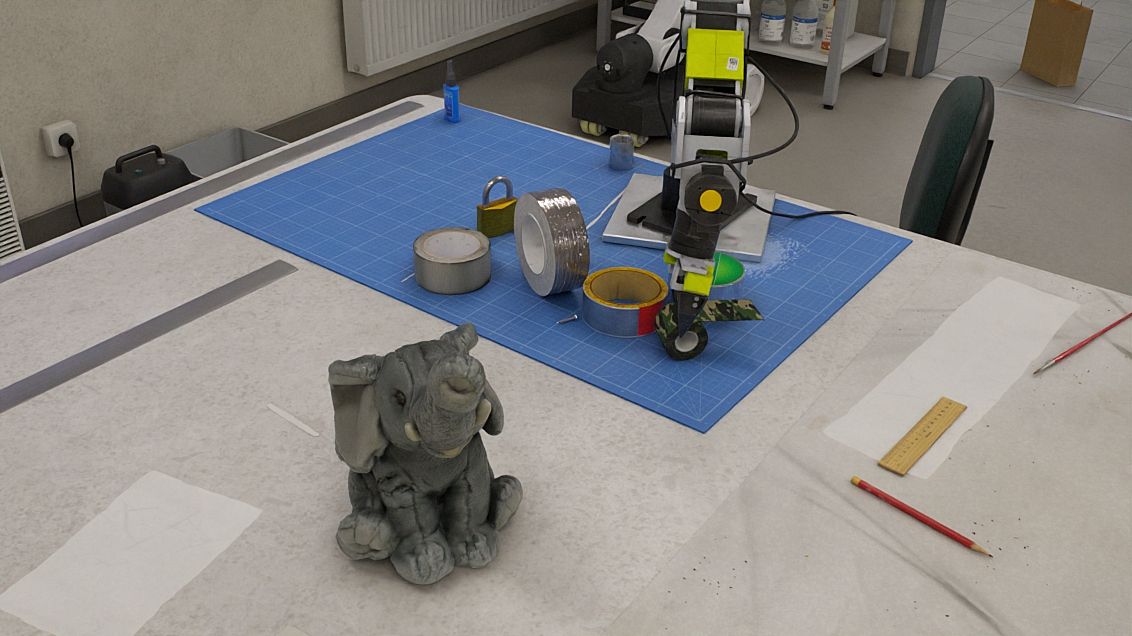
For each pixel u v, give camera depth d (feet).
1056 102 14.414
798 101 14.215
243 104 11.896
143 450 3.833
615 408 4.105
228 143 11.761
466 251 4.994
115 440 3.878
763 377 4.282
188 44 11.071
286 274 4.934
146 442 3.872
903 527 3.553
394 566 3.290
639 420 4.043
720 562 3.407
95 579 3.288
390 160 6.050
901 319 4.693
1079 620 3.210
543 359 4.364
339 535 3.286
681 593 3.290
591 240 5.260
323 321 4.600
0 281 4.834
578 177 5.894
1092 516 3.612
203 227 5.332
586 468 3.798
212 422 3.982
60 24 9.864
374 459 3.227
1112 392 4.242
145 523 3.508
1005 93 14.688
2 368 4.253
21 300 4.704
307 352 4.394
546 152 6.184
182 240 5.211
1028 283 4.990
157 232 5.279
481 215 5.182
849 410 4.113
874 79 15.049
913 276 5.032
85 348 4.388
